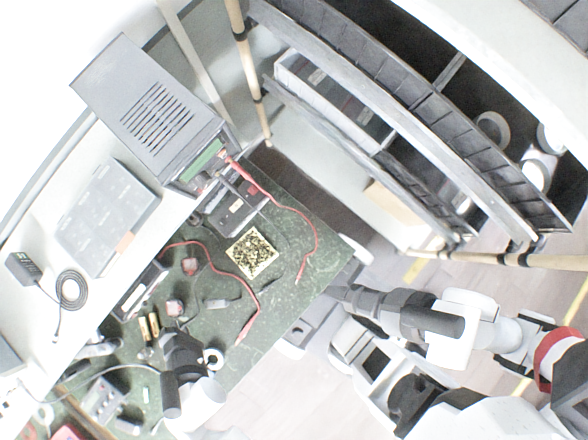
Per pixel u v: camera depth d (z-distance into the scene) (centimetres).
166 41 64.8
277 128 153.5
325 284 88.7
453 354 43.4
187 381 58.5
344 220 165.9
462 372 154.9
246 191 82.6
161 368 85.6
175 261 89.6
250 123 143.3
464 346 43.5
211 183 58.1
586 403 29.6
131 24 53.5
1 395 48.5
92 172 59.9
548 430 28.7
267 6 65.4
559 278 160.7
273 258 89.0
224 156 54.3
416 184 96.3
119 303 81.4
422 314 45.8
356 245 144.4
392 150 105.4
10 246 57.9
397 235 146.8
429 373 65.8
